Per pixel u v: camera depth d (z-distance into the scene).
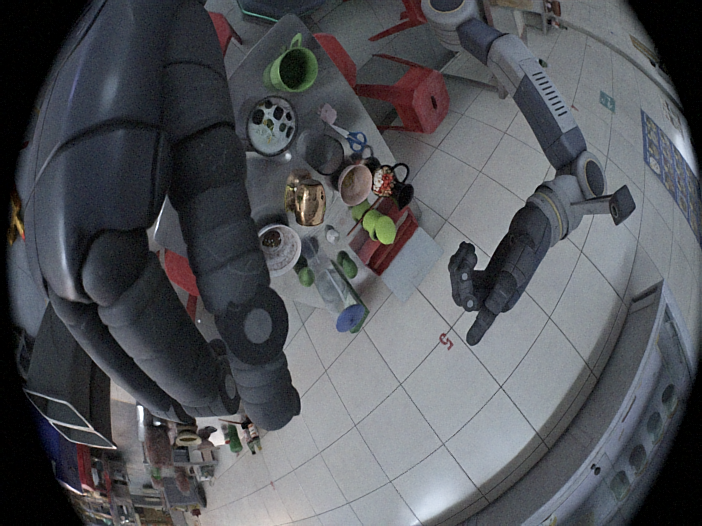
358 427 0.842
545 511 0.174
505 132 0.826
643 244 0.251
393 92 0.856
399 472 0.671
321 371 1.048
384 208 0.793
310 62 0.317
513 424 0.507
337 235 0.699
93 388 0.317
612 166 0.397
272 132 0.309
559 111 0.130
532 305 0.601
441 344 0.772
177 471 1.019
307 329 1.186
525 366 0.555
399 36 1.005
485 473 0.490
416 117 0.876
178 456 1.820
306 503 0.814
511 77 0.165
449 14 0.163
